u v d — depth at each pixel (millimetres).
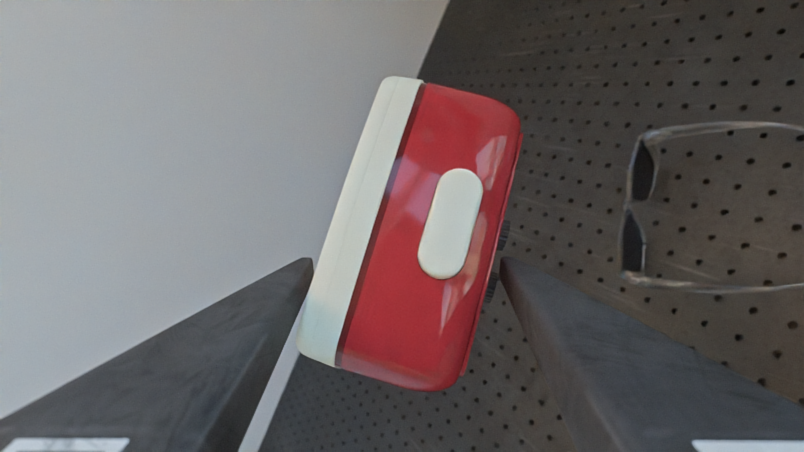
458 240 117
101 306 675
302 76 733
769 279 332
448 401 549
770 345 320
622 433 65
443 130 130
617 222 441
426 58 845
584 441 75
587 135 500
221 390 76
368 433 654
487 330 533
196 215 710
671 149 420
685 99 423
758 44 386
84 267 646
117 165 629
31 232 599
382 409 645
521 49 633
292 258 830
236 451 78
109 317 687
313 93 752
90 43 570
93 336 683
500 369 501
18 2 522
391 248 120
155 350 87
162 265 706
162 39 611
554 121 550
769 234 340
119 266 672
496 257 555
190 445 64
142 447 62
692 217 387
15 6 522
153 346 88
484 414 501
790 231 330
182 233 707
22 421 67
